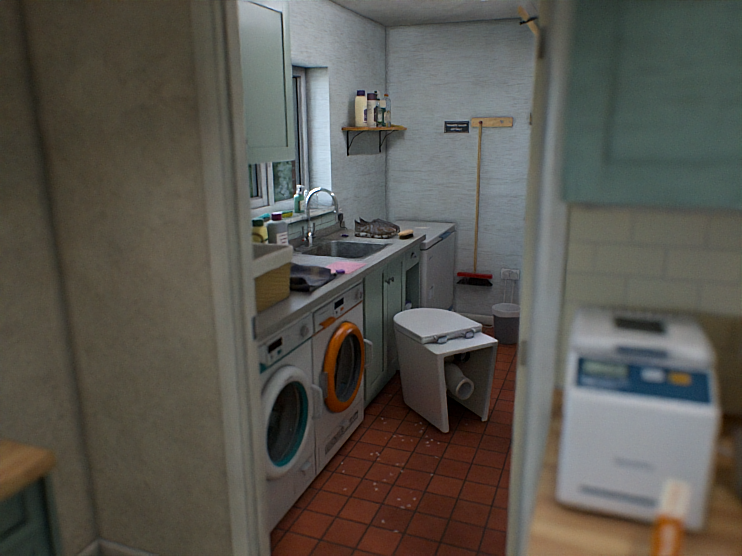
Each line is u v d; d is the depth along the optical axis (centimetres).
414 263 393.9
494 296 487.8
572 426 105.1
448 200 482.7
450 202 482.5
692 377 102.4
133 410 203.4
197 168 170.6
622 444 102.5
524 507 157.4
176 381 193.0
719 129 95.4
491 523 244.6
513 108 447.9
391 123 484.7
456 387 318.7
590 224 134.8
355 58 417.3
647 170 99.9
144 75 169.6
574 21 98.5
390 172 494.9
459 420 331.3
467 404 345.7
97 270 194.0
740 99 93.4
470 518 247.8
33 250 190.2
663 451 100.2
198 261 178.3
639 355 108.5
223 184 168.1
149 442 204.3
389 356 360.0
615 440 102.8
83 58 175.9
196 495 202.1
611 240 133.9
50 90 183.3
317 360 265.7
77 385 210.6
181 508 206.3
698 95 95.4
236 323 179.2
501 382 380.8
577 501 107.2
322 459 280.4
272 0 253.6
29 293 190.1
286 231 316.3
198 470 199.0
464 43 449.5
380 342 344.5
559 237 137.1
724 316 129.3
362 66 430.2
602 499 105.4
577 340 112.3
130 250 186.9
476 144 464.0
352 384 302.2
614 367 106.7
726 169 95.7
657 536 87.0
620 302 136.4
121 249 188.2
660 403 99.7
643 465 101.8
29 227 188.2
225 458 193.3
